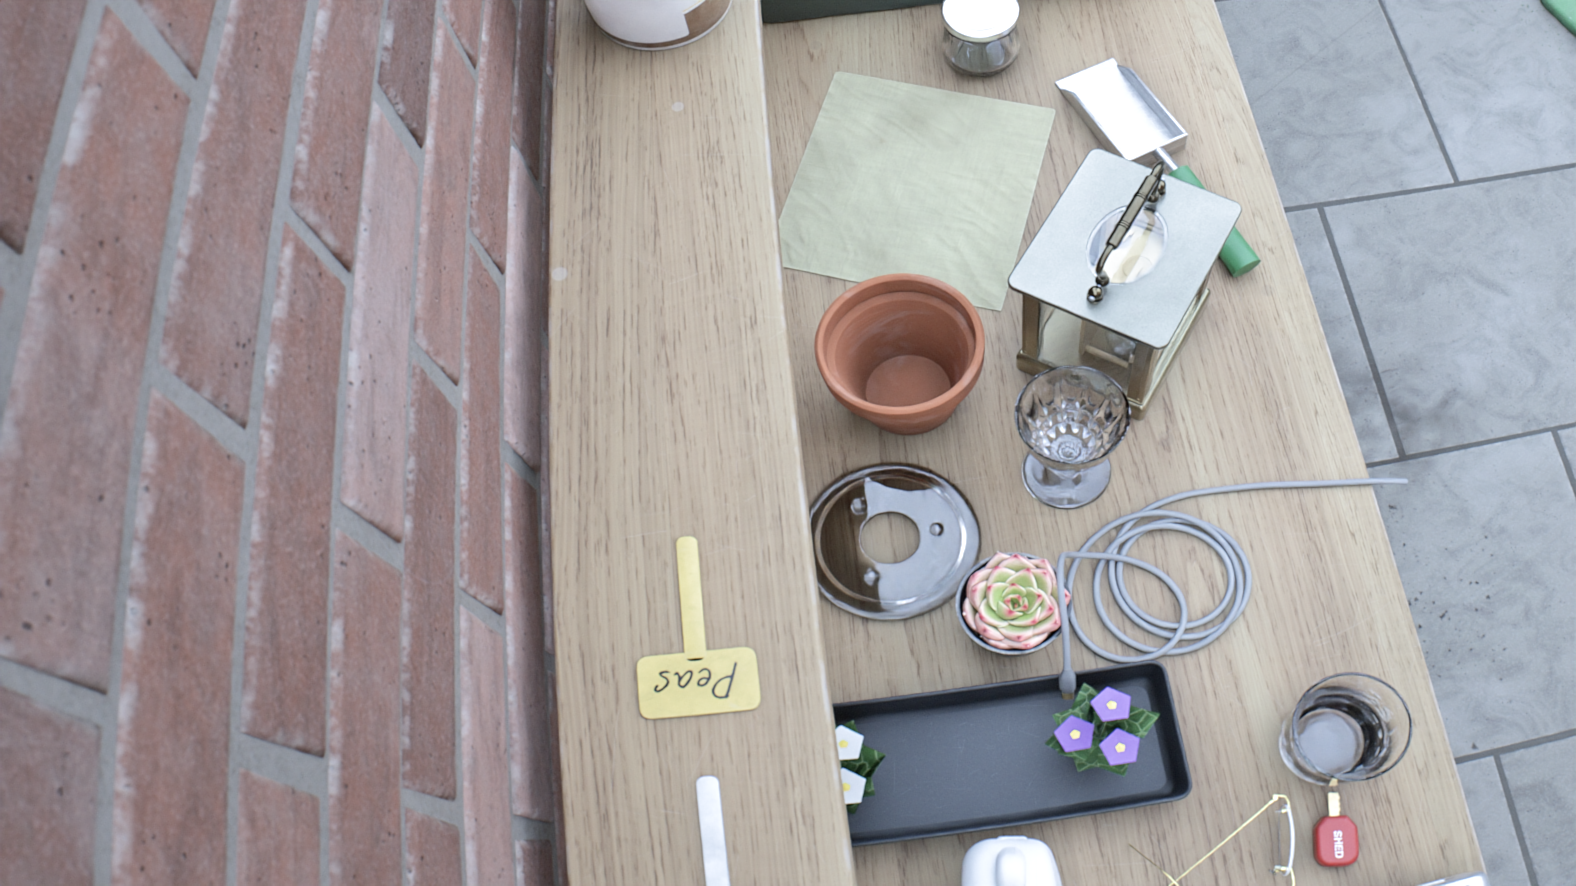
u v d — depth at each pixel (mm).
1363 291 2130
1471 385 2023
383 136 657
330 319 552
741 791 654
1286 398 1136
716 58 959
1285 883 885
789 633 710
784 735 674
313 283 542
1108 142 1281
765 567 733
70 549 333
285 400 493
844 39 1380
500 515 729
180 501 400
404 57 705
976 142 1300
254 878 379
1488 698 1720
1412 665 988
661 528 747
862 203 1258
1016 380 1149
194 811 355
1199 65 1358
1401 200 2234
